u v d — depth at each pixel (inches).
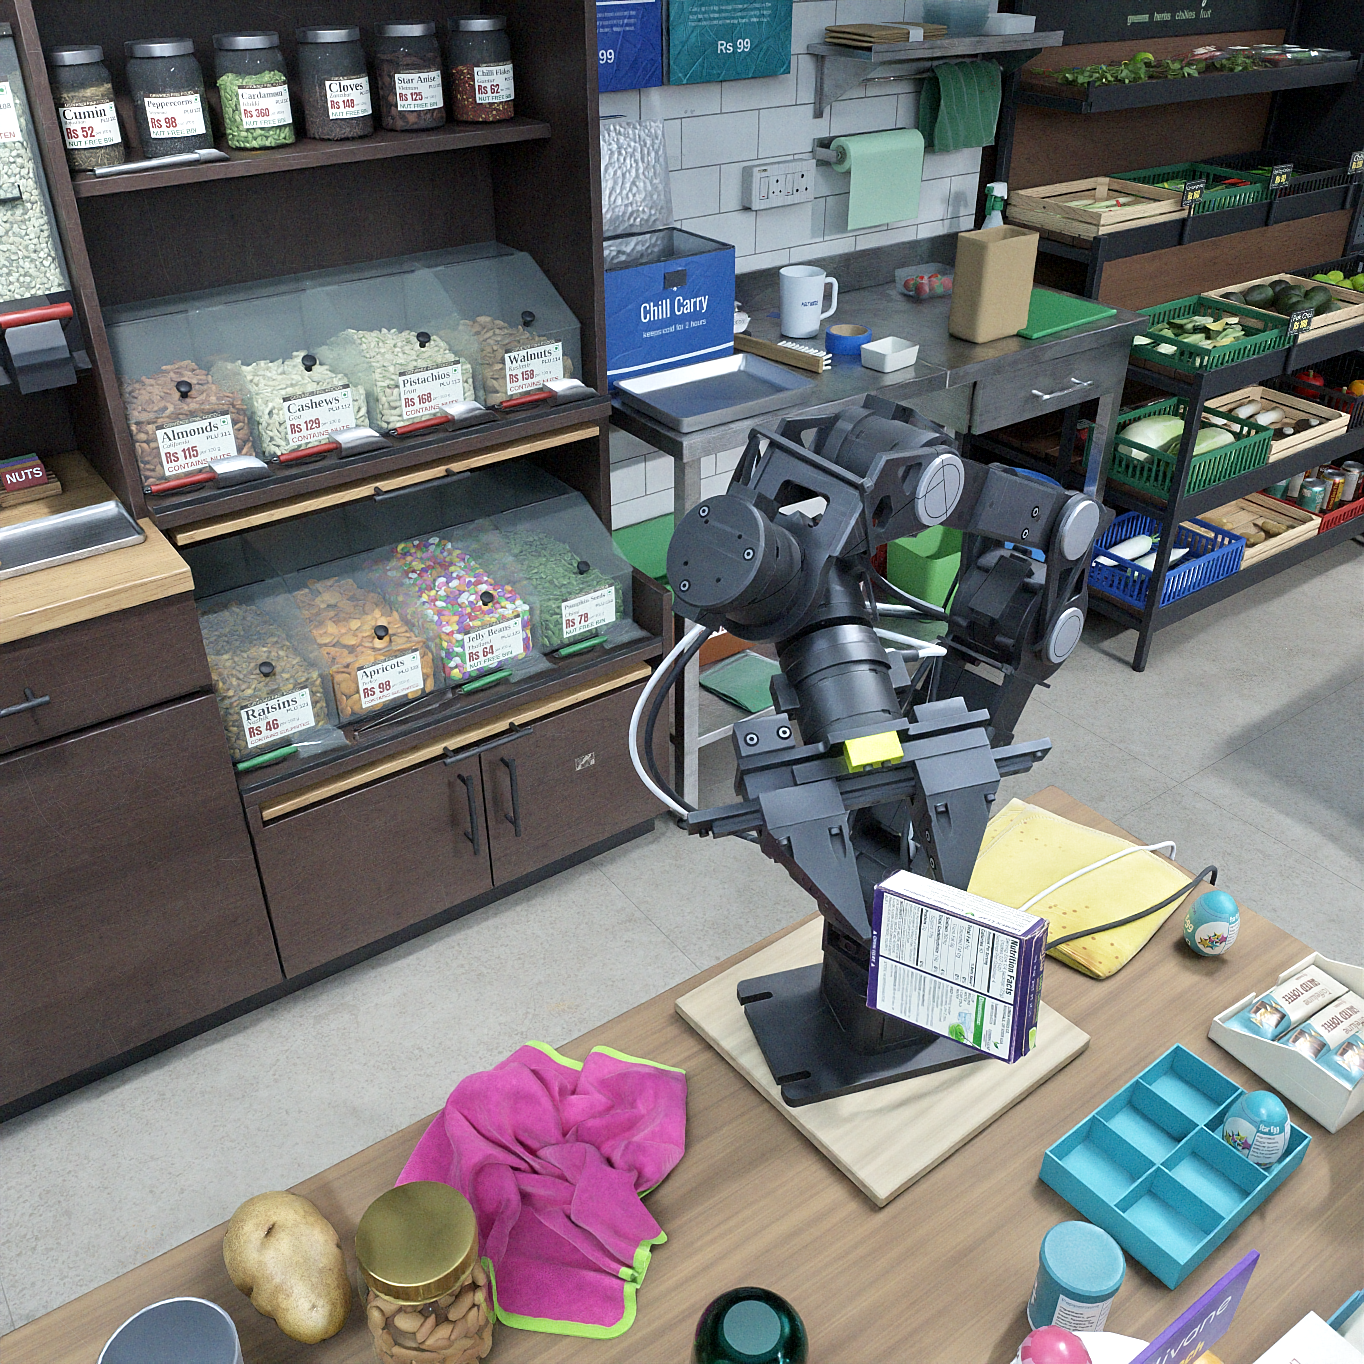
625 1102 38.34
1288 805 108.02
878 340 99.67
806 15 102.31
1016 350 102.62
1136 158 132.12
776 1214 35.51
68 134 69.25
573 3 77.07
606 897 98.56
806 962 43.02
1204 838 104.36
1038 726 118.19
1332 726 118.07
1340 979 42.35
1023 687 35.59
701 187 103.70
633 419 90.17
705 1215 35.49
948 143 112.17
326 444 78.69
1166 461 121.35
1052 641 34.79
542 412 85.15
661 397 93.01
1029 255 102.54
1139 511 120.09
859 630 27.81
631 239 97.88
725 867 101.53
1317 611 136.63
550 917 96.67
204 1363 30.89
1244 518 142.08
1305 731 117.39
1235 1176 36.06
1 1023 74.44
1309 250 136.22
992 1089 38.46
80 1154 78.35
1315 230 135.22
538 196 87.51
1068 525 32.83
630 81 93.12
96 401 72.60
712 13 94.42
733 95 101.61
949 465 27.82
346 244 87.84
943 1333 32.51
